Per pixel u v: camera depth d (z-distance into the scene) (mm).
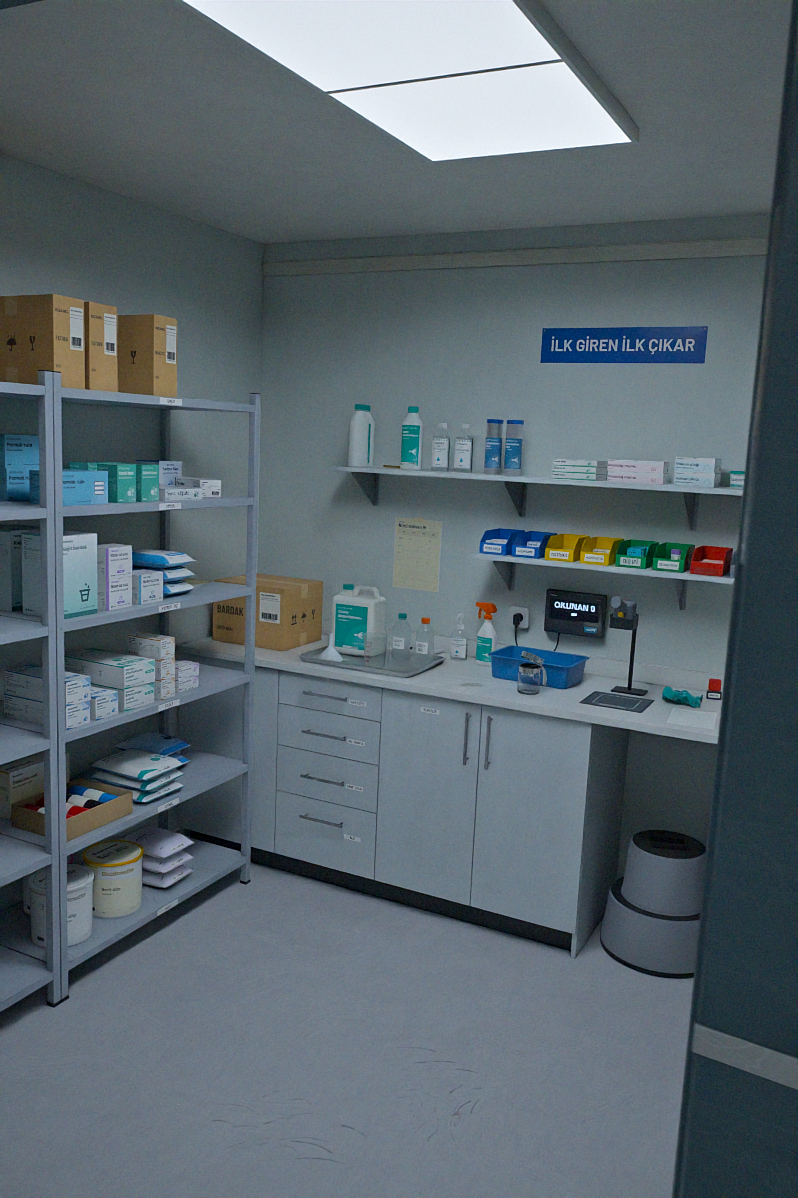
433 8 1816
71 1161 2394
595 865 3562
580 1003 3175
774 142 2611
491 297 3863
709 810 3724
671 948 3340
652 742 3791
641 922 3374
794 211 217
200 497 3430
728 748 239
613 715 3268
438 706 3548
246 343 4273
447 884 3624
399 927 3618
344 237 4092
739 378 3483
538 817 3423
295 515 4407
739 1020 244
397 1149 2484
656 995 3241
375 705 3669
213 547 4228
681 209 3372
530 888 3471
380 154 2881
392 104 2344
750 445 340
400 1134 2538
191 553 4100
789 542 225
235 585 3743
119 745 3695
